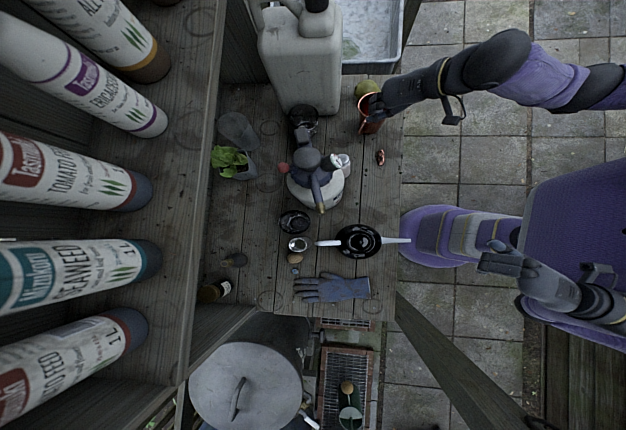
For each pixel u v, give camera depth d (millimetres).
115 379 284
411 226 1213
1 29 157
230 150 515
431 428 1301
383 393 1344
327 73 431
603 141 1312
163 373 278
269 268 589
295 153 299
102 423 222
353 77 600
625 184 355
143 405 246
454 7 1457
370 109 402
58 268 178
